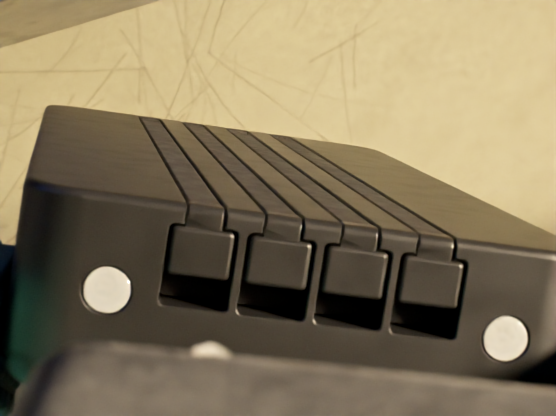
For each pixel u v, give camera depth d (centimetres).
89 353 7.4
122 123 30.5
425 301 19.2
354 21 40.7
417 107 40.3
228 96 41.3
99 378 7.1
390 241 19.0
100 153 23.5
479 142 39.9
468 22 40.1
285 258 18.9
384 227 19.2
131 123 30.9
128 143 26.0
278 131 41.0
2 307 19.3
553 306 19.4
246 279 18.9
